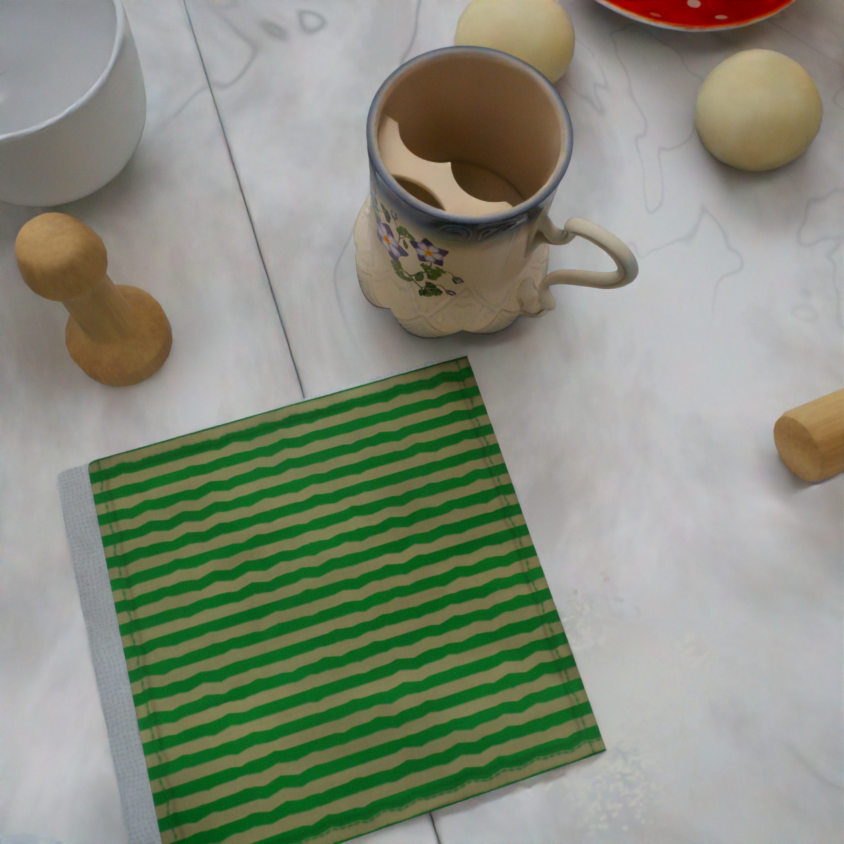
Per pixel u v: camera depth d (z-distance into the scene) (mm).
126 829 310
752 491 357
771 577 346
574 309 381
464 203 290
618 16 433
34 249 282
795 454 346
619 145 409
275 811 311
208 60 417
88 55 395
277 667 327
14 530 343
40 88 399
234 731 320
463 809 316
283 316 376
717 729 327
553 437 362
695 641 337
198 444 354
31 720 321
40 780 314
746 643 337
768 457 362
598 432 363
